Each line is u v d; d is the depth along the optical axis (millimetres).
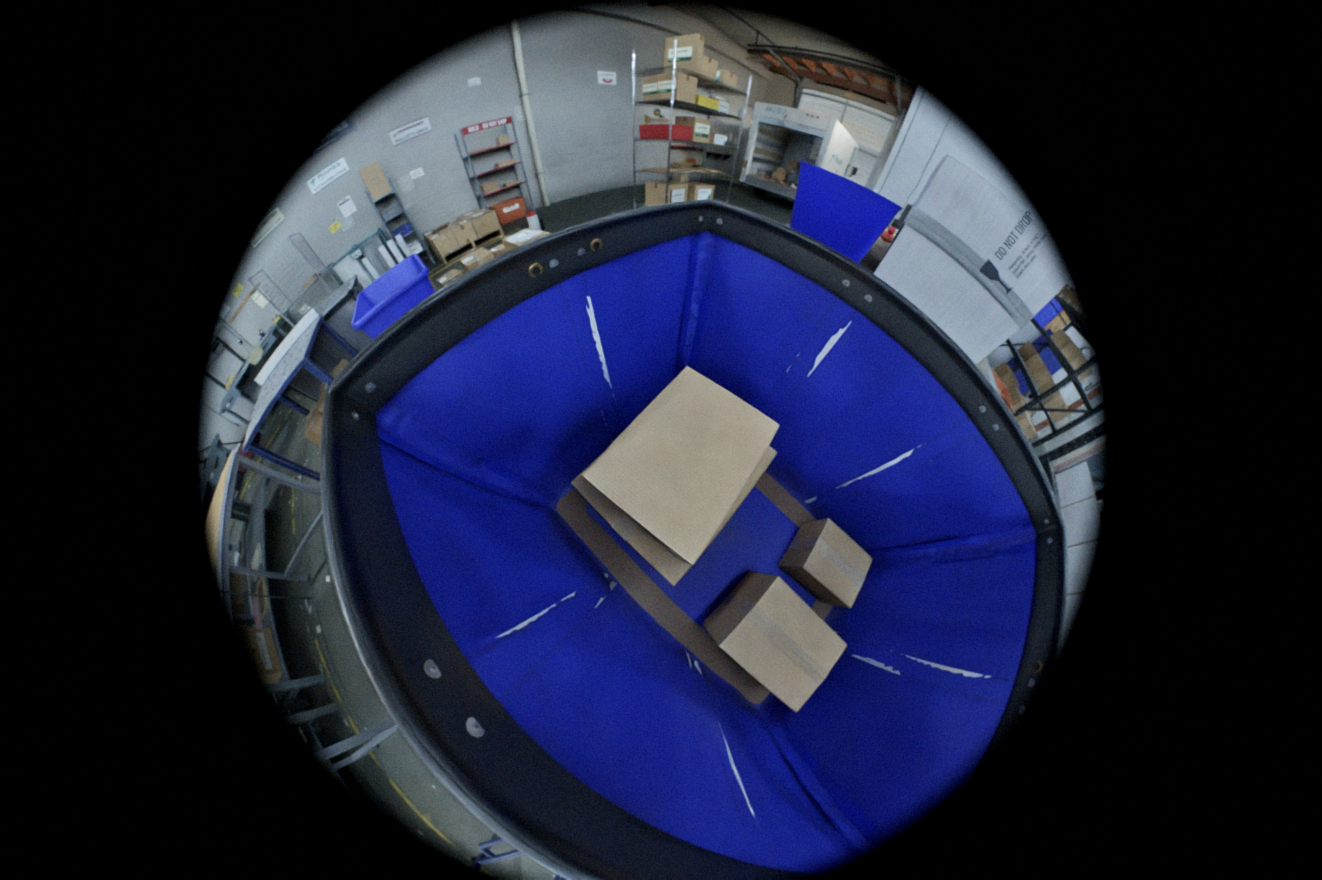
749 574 752
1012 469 206
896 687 289
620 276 433
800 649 497
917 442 405
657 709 287
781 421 733
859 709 328
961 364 245
